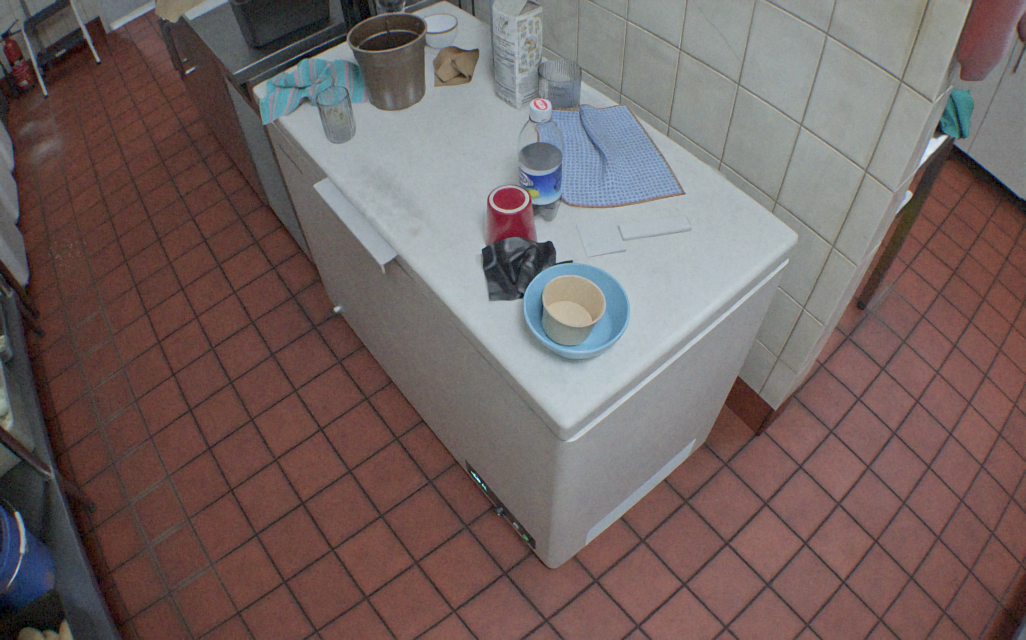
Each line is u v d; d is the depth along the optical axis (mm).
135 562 1589
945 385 1830
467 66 1343
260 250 2248
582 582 1569
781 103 1120
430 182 1171
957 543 1524
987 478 1627
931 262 2130
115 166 2615
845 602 1475
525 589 1565
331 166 1211
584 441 979
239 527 1664
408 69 1227
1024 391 1789
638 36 1330
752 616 1484
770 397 1640
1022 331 1932
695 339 1039
